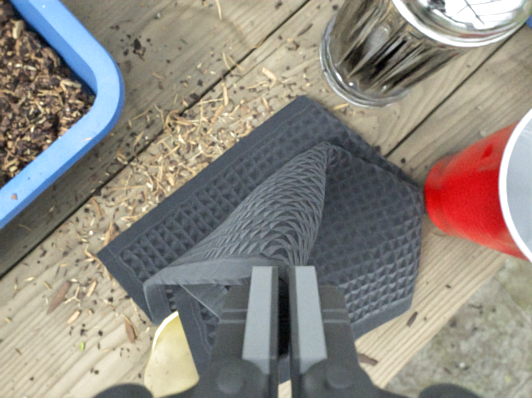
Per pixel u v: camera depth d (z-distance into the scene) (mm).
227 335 97
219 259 174
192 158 305
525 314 1188
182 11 307
